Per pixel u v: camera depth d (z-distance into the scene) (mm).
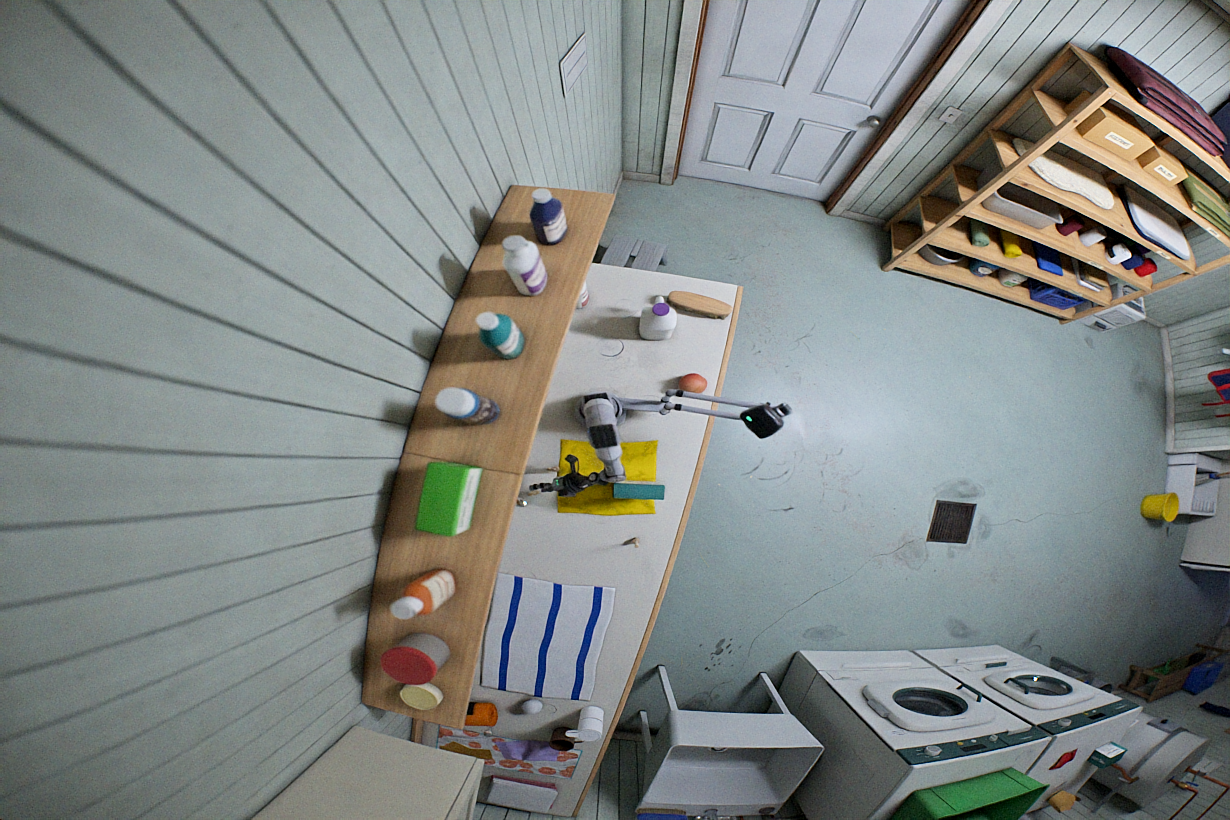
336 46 343
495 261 1031
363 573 849
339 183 505
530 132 1049
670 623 2187
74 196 178
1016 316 2516
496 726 1271
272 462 542
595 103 1498
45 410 210
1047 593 2157
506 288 1018
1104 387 2426
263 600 525
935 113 1480
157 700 273
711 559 2255
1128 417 2382
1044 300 2344
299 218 464
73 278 211
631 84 1756
